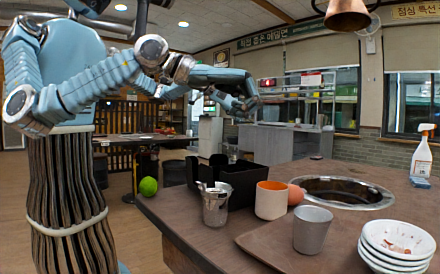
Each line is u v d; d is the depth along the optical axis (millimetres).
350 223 424
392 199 570
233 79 400
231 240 397
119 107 6497
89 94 350
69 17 598
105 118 3103
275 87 3568
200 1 2850
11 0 1992
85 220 646
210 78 395
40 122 348
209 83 417
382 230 303
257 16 3274
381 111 2432
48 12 2483
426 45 1862
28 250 1093
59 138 580
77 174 650
